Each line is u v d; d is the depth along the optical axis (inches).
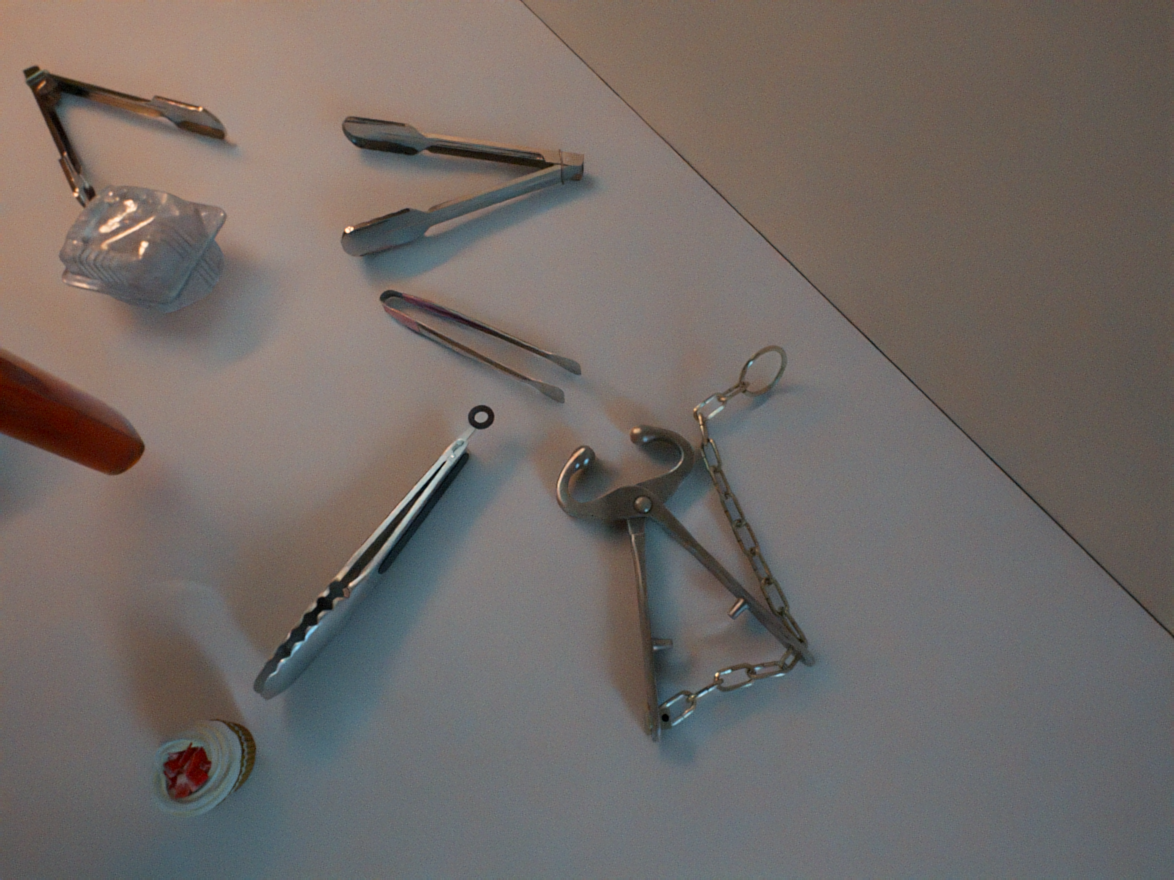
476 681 18.44
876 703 18.16
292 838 16.85
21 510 20.65
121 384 22.57
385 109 28.30
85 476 21.13
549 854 16.68
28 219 25.75
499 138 27.53
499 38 30.28
